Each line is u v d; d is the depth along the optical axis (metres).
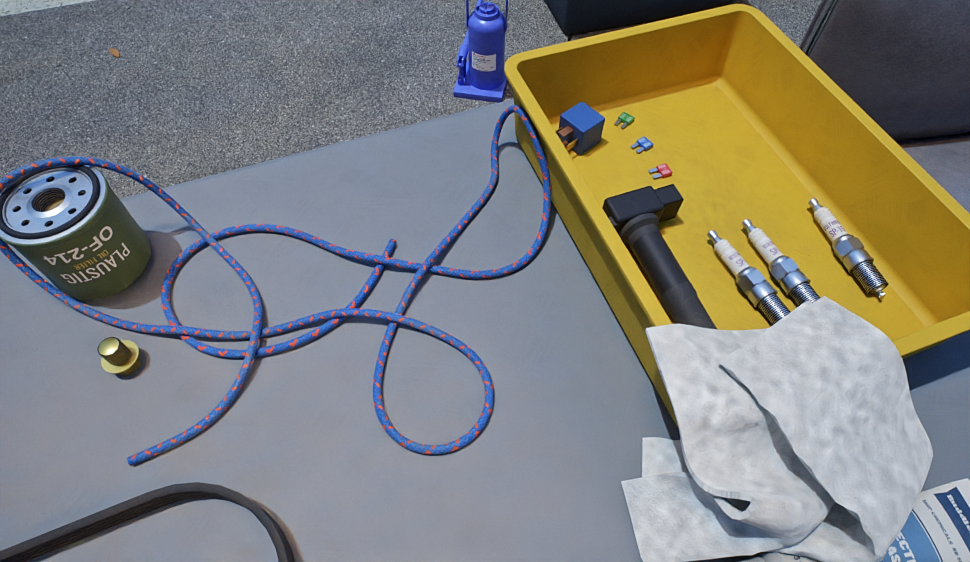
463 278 0.428
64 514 0.341
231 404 0.377
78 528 0.321
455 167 0.485
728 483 0.298
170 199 0.423
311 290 0.423
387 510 0.343
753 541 0.302
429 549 0.331
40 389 0.382
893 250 0.417
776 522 0.278
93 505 0.344
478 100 1.620
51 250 0.364
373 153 0.494
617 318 0.403
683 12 1.811
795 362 0.305
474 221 0.456
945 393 0.380
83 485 0.350
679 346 0.317
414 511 0.342
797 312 0.327
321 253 0.440
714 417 0.299
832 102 0.433
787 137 0.481
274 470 0.355
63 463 0.357
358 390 0.382
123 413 0.374
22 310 0.414
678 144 0.494
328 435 0.366
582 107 0.480
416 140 0.502
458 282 0.426
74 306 0.405
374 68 1.694
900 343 0.322
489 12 1.451
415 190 0.472
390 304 0.416
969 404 0.376
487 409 0.369
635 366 0.391
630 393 0.381
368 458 0.359
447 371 0.389
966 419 0.371
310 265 0.434
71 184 0.382
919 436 0.315
